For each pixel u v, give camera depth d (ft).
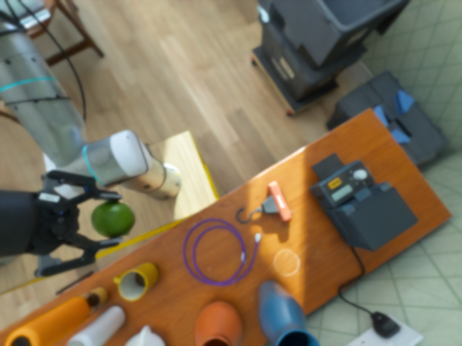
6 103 1.281
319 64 3.214
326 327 1.869
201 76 5.368
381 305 1.751
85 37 4.817
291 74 4.255
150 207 2.812
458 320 1.311
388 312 1.650
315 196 2.170
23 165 5.014
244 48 5.491
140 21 5.630
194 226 2.159
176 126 5.158
